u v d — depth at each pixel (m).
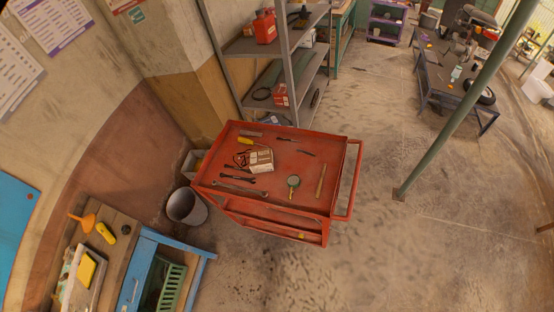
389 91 2.221
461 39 1.564
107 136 0.750
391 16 2.527
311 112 1.837
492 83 2.586
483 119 2.117
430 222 1.538
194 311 1.232
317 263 1.410
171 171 1.356
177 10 0.544
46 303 0.409
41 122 0.364
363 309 1.277
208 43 0.821
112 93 0.695
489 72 0.532
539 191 1.687
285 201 0.806
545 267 1.320
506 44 0.412
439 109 2.126
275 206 0.763
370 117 2.010
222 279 1.344
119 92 0.736
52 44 0.280
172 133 1.266
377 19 2.400
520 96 2.539
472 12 1.227
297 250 1.447
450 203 1.609
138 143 0.986
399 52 2.728
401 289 1.329
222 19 0.828
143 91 0.898
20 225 0.321
